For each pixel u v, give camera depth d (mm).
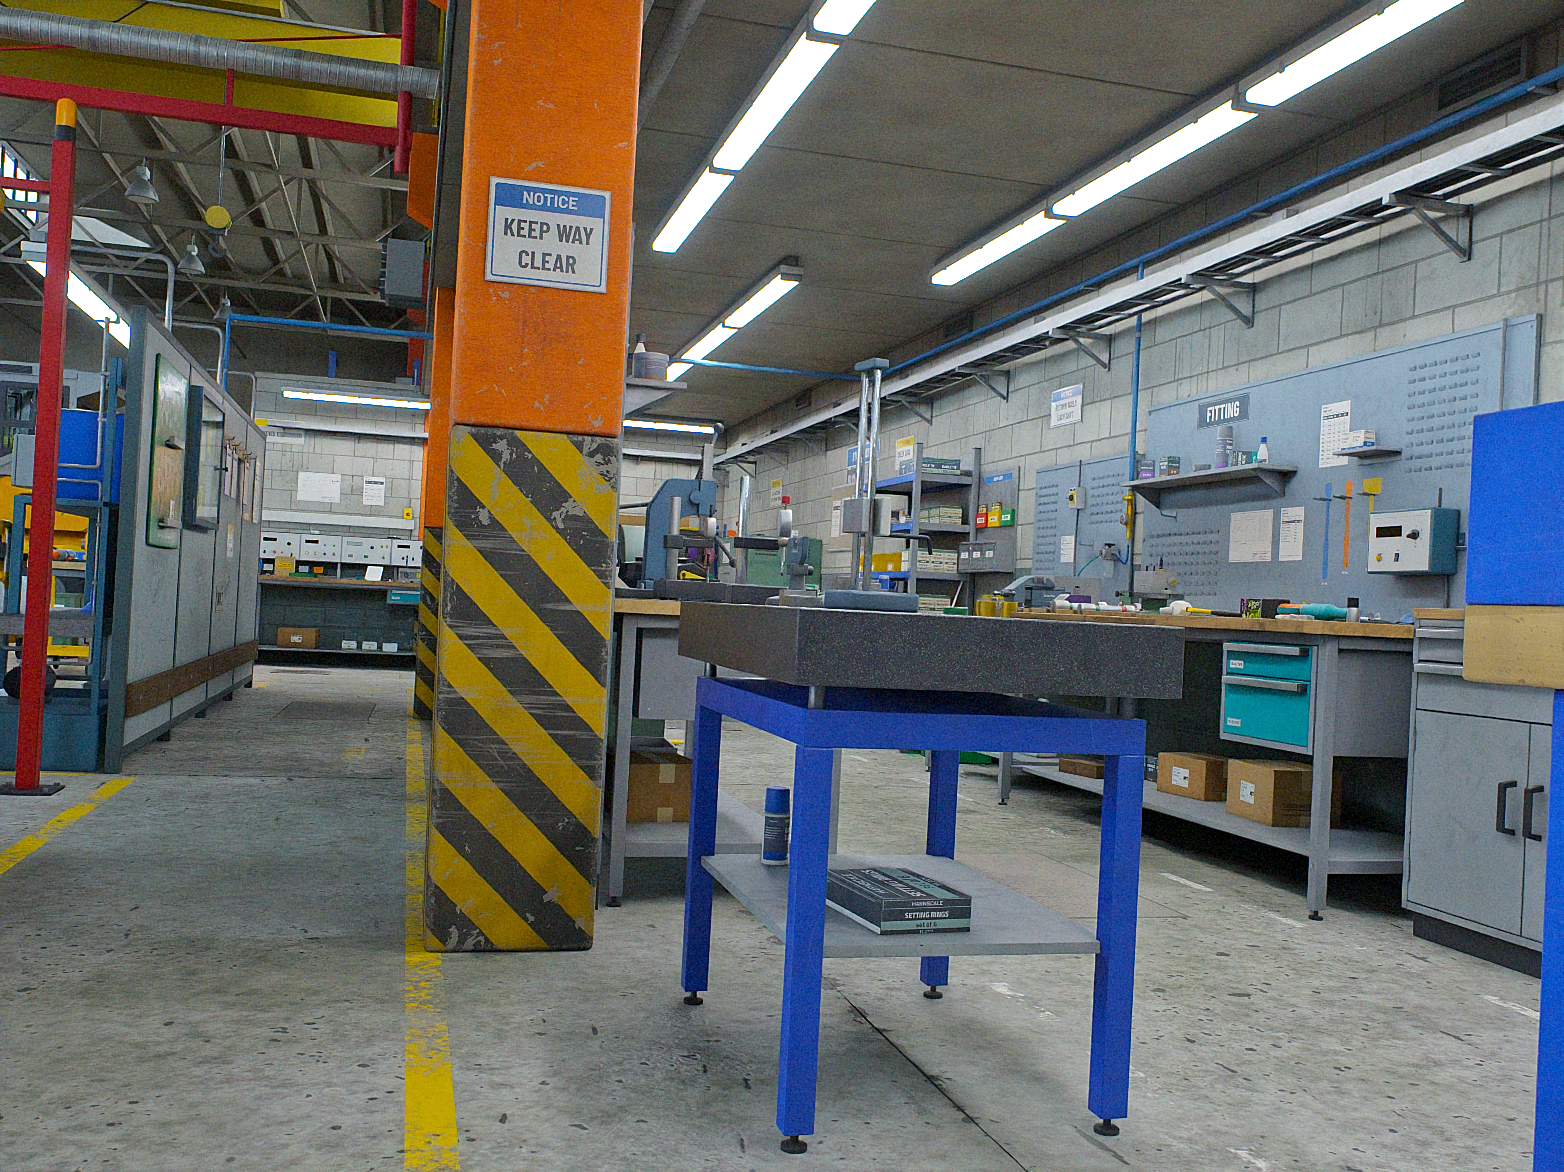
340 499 14659
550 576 3360
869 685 2174
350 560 14443
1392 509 4974
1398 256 5045
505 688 3332
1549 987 703
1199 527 6185
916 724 2247
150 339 6127
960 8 4519
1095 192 5941
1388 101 5116
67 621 5948
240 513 9696
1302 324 5574
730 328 9283
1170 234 6600
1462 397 4666
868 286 8464
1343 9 4383
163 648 6893
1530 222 4450
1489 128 4645
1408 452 4910
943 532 9106
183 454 7170
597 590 3390
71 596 13364
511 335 3334
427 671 9090
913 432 9865
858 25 4691
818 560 11879
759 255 7849
